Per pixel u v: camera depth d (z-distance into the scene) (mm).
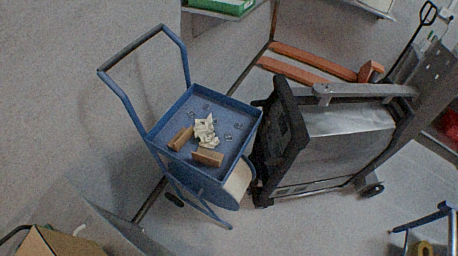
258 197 1146
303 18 1982
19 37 307
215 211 1261
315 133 666
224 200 902
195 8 779
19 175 421
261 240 1151
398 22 1398
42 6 324
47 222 450
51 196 499
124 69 690
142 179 1120
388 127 686
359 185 1169
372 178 1238
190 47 1017
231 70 1695
